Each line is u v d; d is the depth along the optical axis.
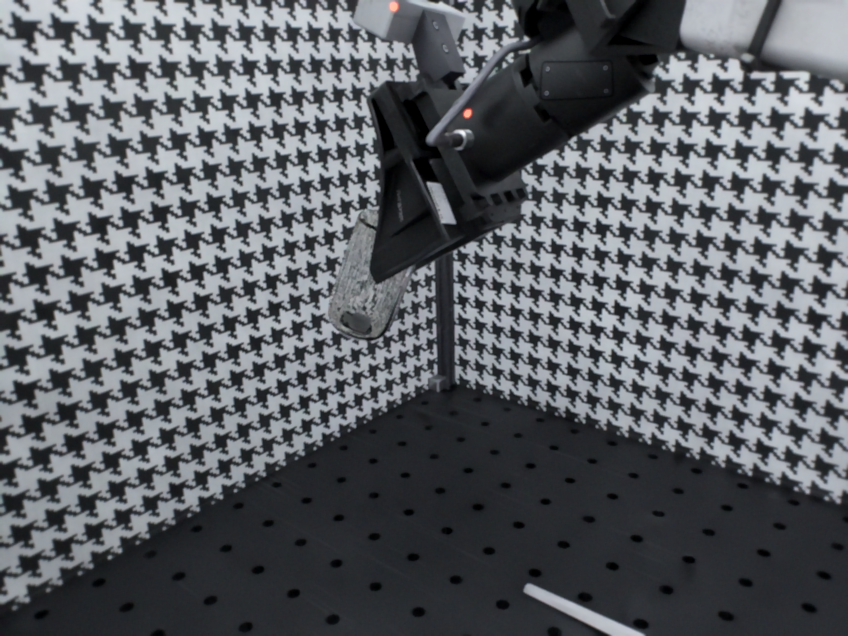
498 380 0.982
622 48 0.351
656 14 0.314
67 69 0.565
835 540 0.672
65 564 0.647
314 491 0.780
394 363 0.951
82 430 0.634
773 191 0.686
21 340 0.579
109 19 0.582
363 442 0.880
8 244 0.557
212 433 0.744
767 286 0.715
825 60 0.263
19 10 0.531
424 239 0.445
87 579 0.653
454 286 0.987
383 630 0.583
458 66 0.441
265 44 0.700
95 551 0.667
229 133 0.689
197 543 0.699
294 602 0.617
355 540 0.696
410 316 0.957
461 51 0.873
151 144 0.631
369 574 0.648
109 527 0.674
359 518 0.730
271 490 0.784
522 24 0.414
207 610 0.611
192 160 0.665
